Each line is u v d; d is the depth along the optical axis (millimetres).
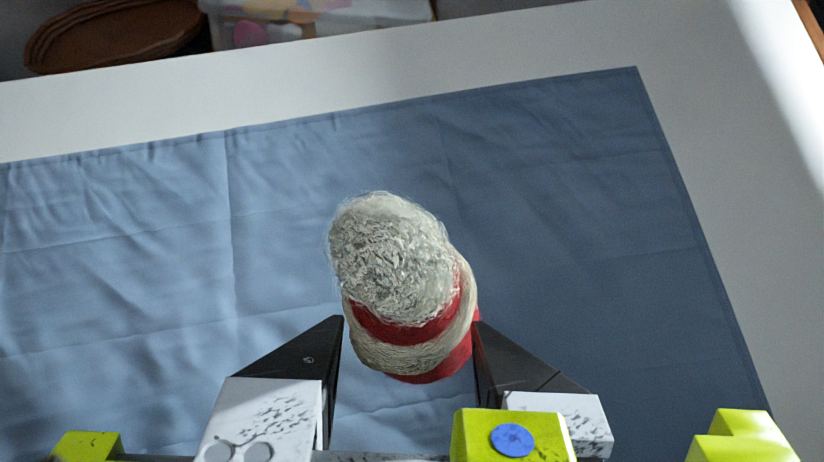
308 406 138
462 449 119
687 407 438
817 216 493
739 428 134
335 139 523
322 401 154
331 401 174
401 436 432
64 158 518
